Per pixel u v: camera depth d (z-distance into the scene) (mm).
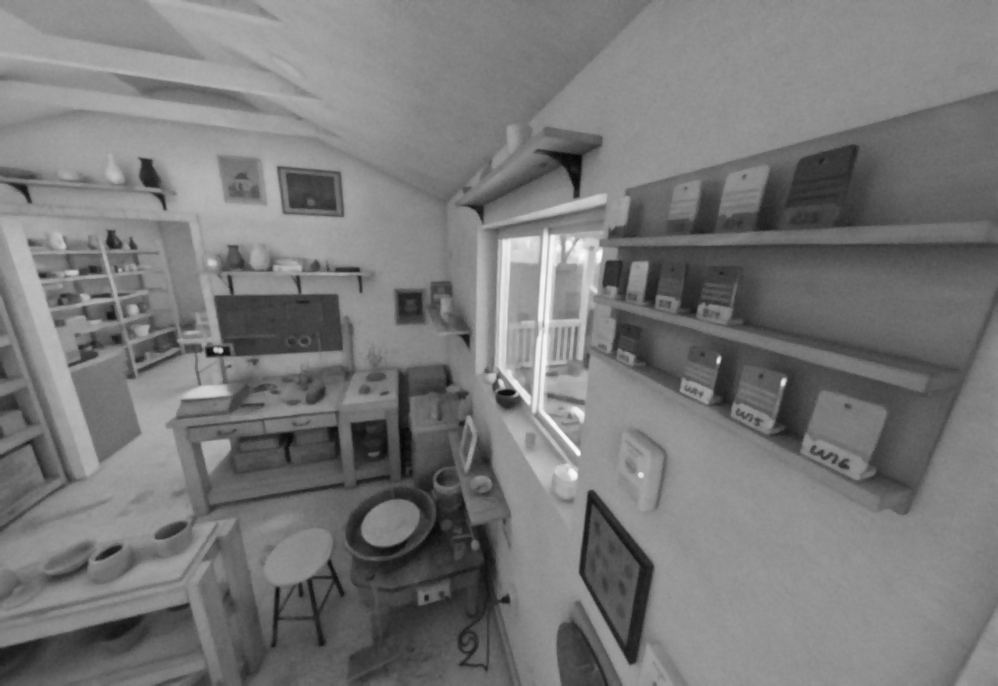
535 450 1253
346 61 1144
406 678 1459
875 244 258
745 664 430
